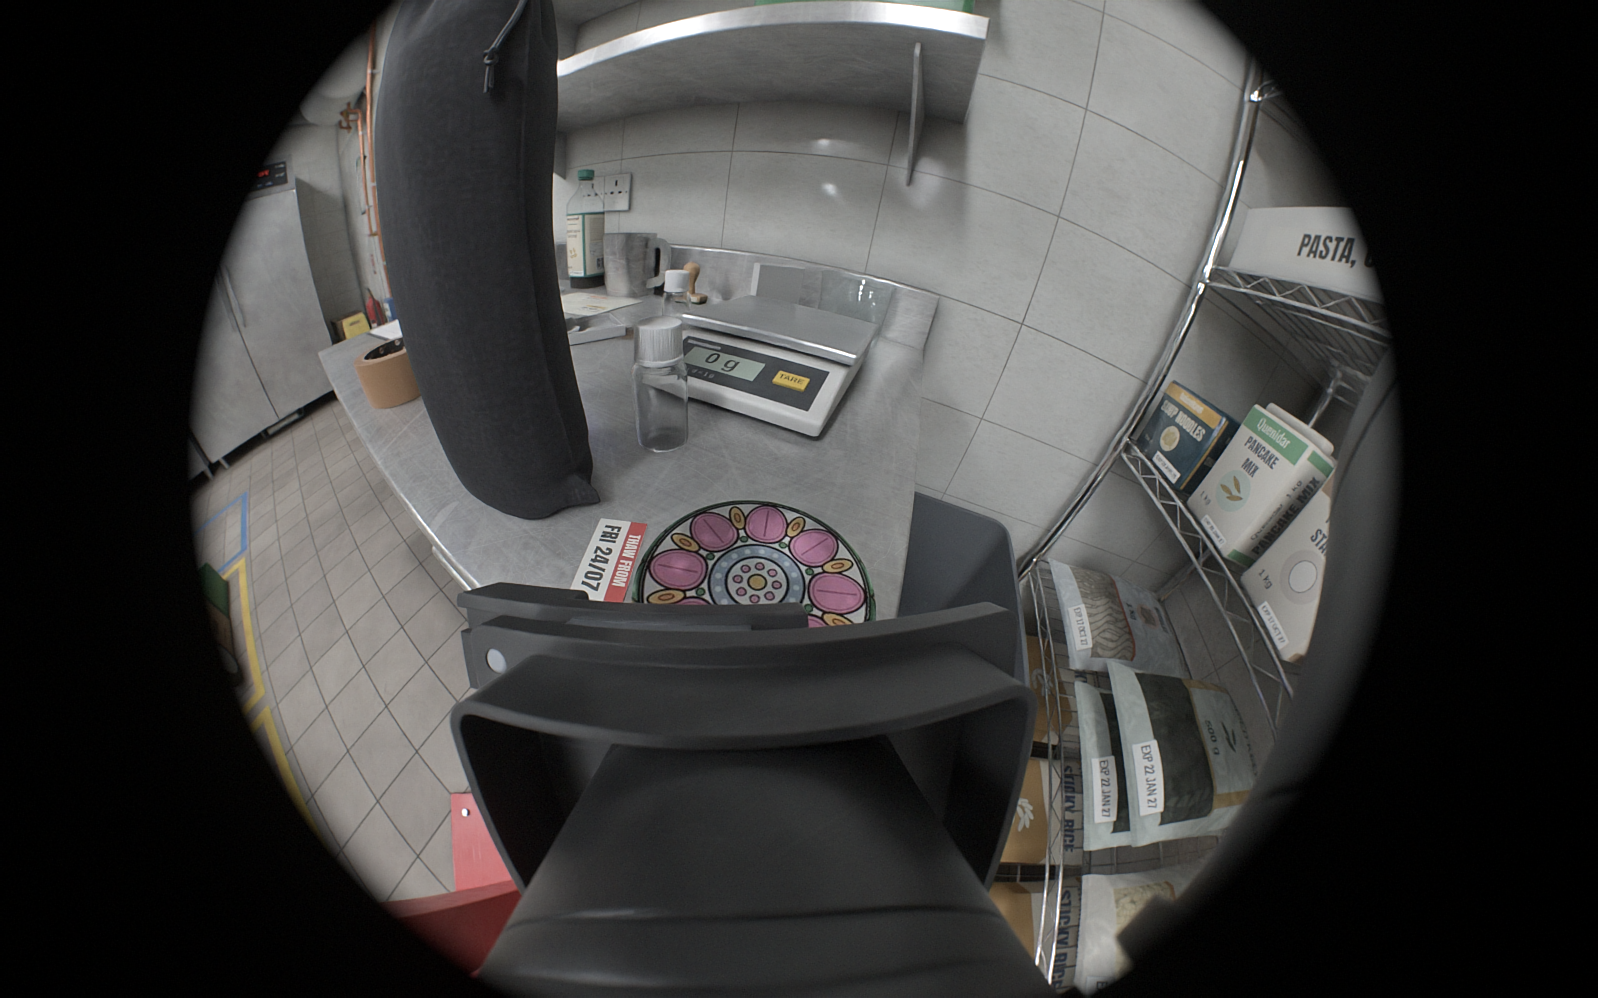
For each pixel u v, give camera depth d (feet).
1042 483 2.099
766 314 1.189
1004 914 0.866
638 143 1.734
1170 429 1.194
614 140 1.751
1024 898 0.926
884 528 0.670
